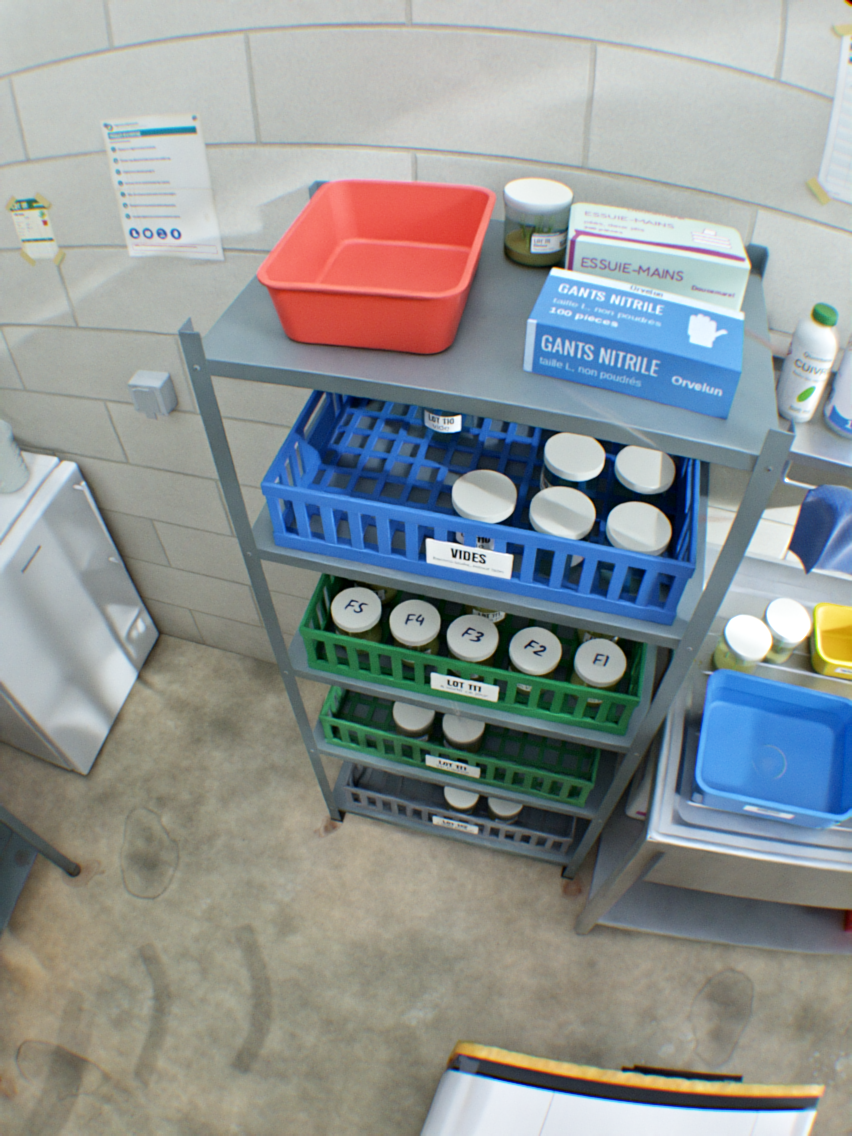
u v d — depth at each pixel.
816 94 0.765
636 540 1.022
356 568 1.144
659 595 1.101
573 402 0.818
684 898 1.772
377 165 1.073
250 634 2.360
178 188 1.182
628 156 0.952
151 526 2.042
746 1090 0.753
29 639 1.802
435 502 1.211
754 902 1.746
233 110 1.041
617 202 1.016
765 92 0.796
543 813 2.013
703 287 0.875
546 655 1.335
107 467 1.885
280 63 0.959
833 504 1.068
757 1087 0.753
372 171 1.084
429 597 1.553
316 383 0.873
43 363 1.632
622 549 0.981
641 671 1.281
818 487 1.078
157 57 0.974
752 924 1.710
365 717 1.791
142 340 1.499
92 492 1.996
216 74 0.990
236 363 0.881
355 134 1.037
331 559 1.155
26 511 1.756
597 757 1.568
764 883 1.257
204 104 1.039
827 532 1.098
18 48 0.963
